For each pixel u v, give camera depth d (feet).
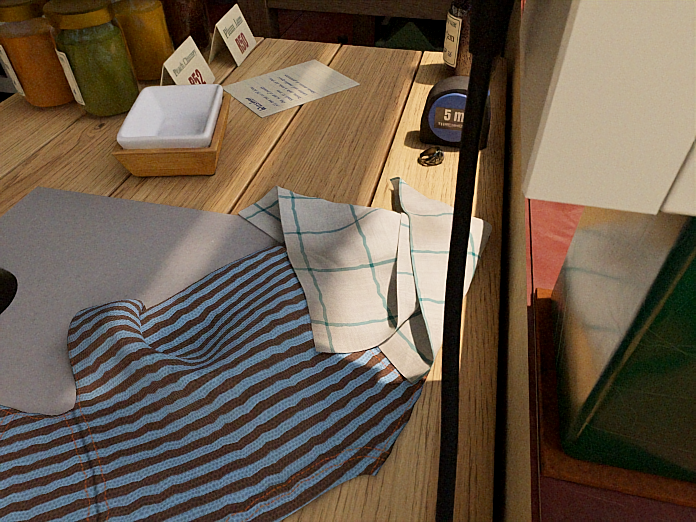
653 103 0.337
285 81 2.198
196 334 1.121
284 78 2.221
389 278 1.288
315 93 2.111
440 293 1.211
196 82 2.077
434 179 1.653
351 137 1.853
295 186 1.628
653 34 0.311
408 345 1.151
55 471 0.936
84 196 1.579
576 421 0.664
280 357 1.025
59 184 1.644
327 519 0.890
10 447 0.971
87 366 1.074
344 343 1.137
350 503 0.909
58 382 1.086
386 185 1.630
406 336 1.170
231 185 1.634
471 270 1.291
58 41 1.795
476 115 0.559
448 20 2.090
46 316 1.222
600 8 0.308
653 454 0.651
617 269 0.593
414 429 1.013
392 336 1.169
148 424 0.999
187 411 0.976
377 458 0.958
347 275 1.276
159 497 0.901
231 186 1.630
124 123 1.604
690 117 0.338
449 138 1.764
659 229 0.493
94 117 1.975
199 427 0.977
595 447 0.670
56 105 2.020
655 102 0.337
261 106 2.028
